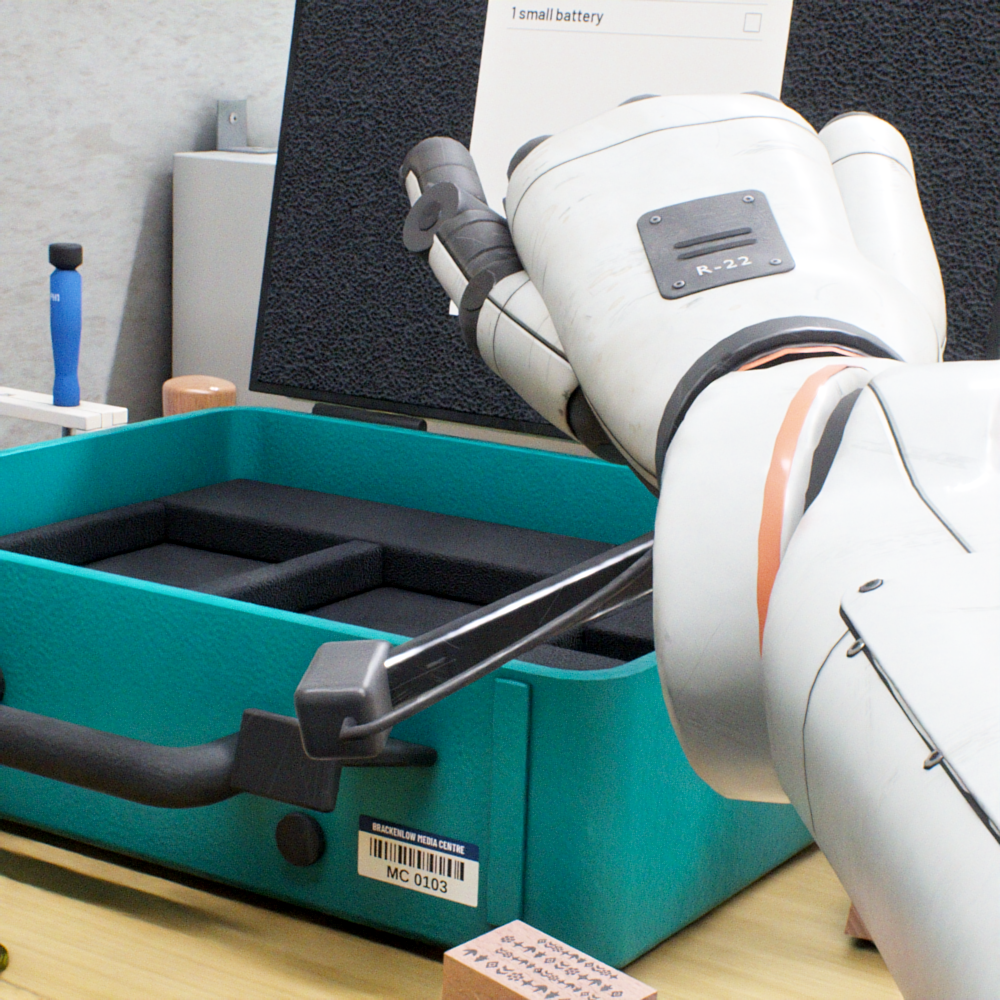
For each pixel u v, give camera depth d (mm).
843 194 613
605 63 1012
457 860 719
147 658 776
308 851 747
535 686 693
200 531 1042
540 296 616
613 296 584
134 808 791
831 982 730
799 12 964
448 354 1054
